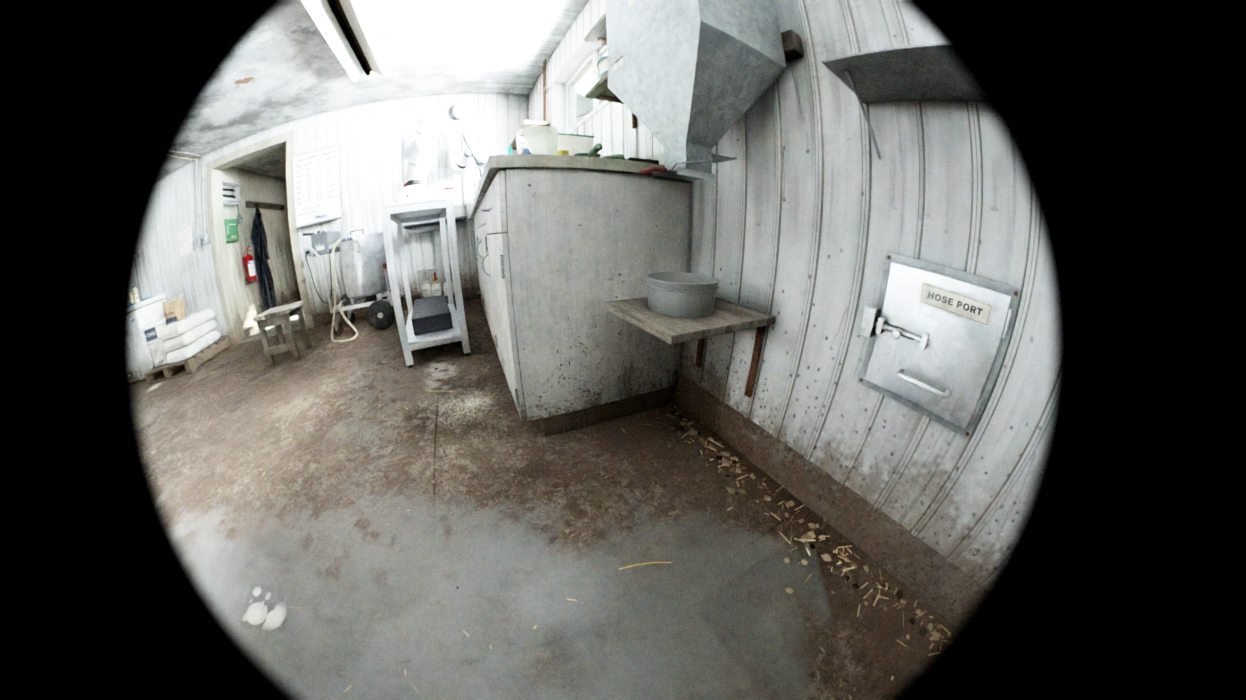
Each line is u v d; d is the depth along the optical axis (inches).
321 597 15.48
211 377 51.95
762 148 25.63
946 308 12.83
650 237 37.35
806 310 25.60
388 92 75.39
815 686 9.90
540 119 92.70
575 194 31.89
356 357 68.22
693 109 20.79
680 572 22.31
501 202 29.23
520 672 14.07
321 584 16.69
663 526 27.40
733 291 34.53
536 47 67.03
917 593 12.74
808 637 13.92
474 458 36.99
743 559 22.56
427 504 29.03
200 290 65.10
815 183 21.54
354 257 80.39
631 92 25.08
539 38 62.12
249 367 60.34
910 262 15.26
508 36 59.06
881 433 19.23
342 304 91.56
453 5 40.64
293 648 9.77
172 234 48.36
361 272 82.99
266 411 41.29
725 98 20.25
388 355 69.41
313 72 45.13
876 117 14.03
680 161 24.88
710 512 28.47
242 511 20.06
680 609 18.93
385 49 49.94
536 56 72.57
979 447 10.64
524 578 22.06
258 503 22.26
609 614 19.01
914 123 11.30
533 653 15.65
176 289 56.62
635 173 33.63
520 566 23.20
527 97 103.16
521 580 21.84
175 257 52.55
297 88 48.29
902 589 14.01
